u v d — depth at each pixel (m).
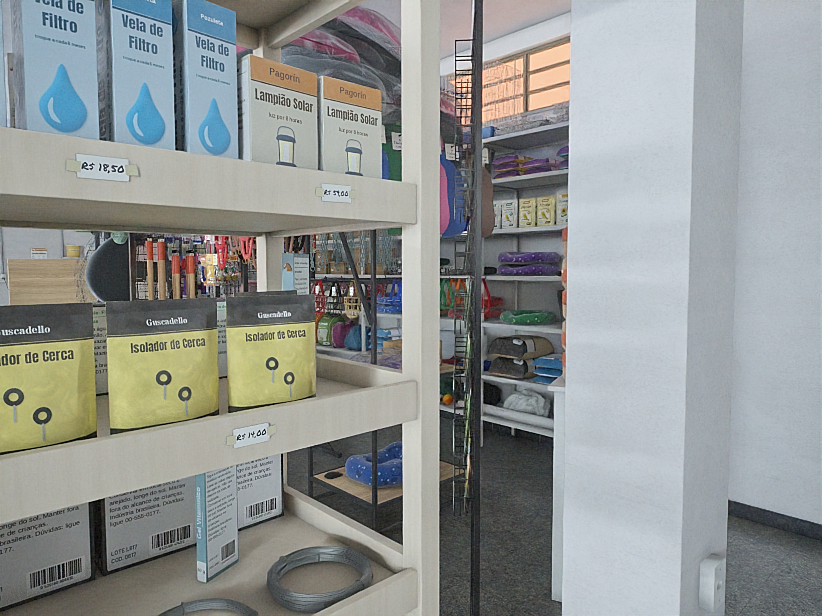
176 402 0.769
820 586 2.245
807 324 2.630
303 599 0.978
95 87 0.690
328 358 1.252
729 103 1.501
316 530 1.293
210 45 0.793
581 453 1.595
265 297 0.885
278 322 0.889
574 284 1.589
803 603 2.132
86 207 0.839
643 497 1.470
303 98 0.889
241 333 0.853
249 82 0.823
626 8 1.448
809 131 2.593
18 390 0.653
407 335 1.038
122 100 0.714
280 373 0.878
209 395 0.812
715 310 1.495
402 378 1.053
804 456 2.660
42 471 0.632
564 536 1.647
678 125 1.368
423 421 1.026
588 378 1.570
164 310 0.780
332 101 0.925
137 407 0.742
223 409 0.983
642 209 1.440
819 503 2.625
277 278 1.421
